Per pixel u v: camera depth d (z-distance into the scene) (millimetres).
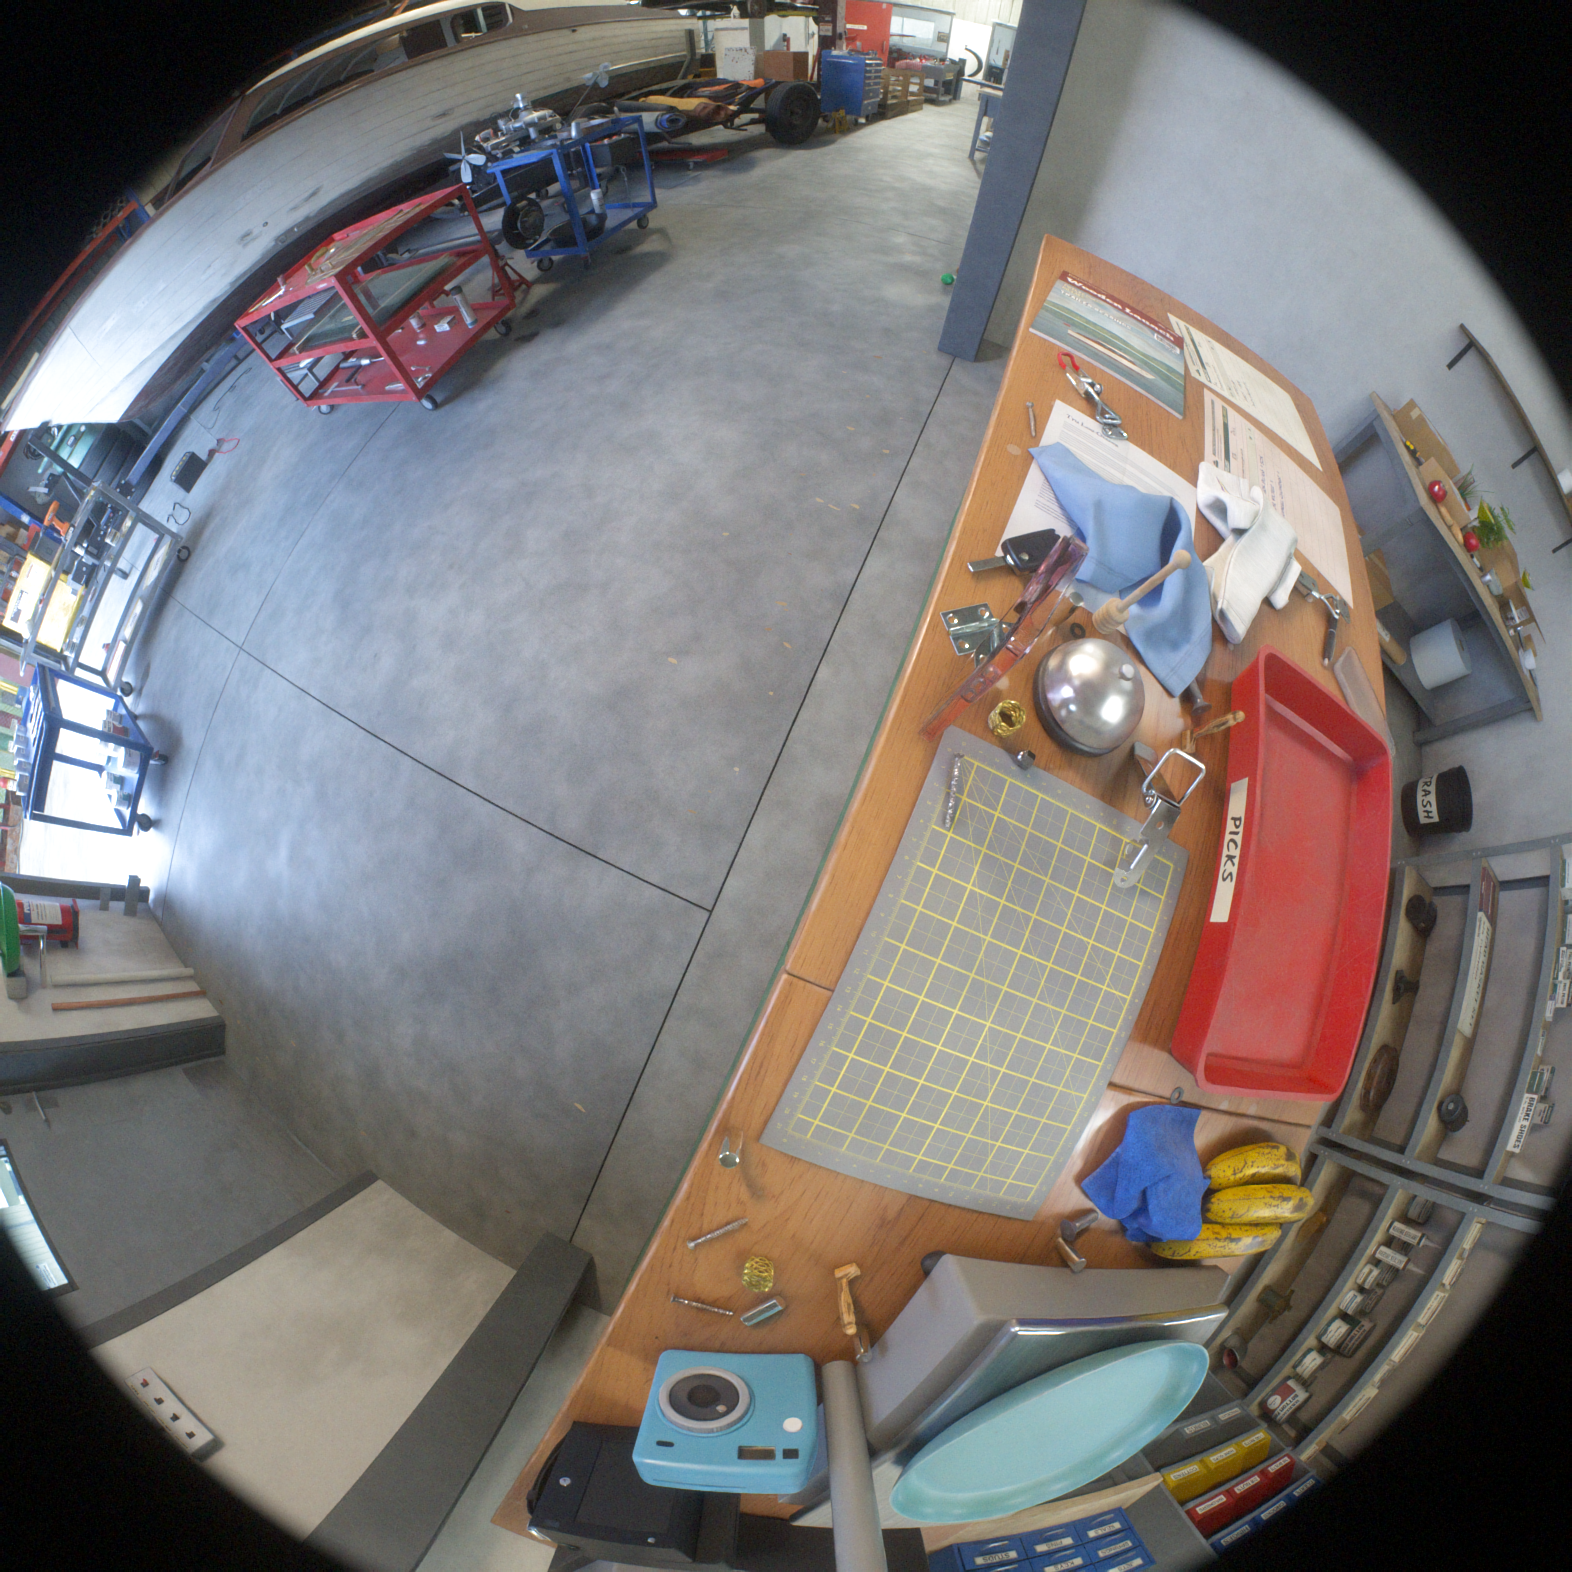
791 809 1288
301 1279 552
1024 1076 288
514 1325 701
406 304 1157
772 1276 258
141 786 1199
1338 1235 734
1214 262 711
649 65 1561
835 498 1440
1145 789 288
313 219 1041
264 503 1578
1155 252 828
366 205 1375
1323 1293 582
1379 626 1125
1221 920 277
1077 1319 172
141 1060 722
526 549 1433
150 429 1785
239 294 1092
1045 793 318
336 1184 1049
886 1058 293
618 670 1356
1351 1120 923
